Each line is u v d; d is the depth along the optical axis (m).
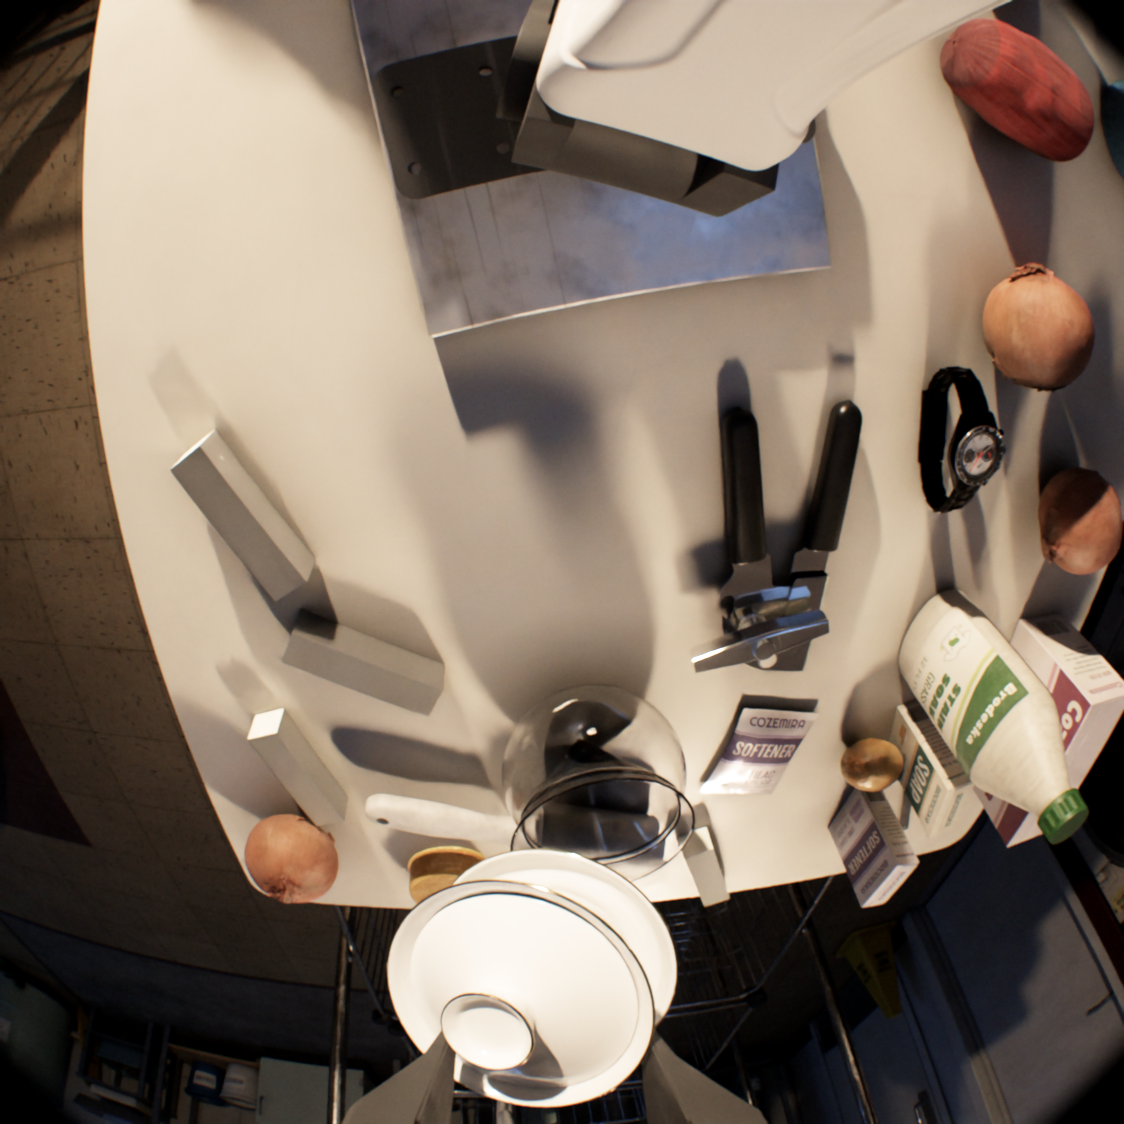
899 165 0.295
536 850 0.250
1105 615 1.569
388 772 0.474
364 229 0.297
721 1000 1.092
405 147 0.261
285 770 0.433
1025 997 1.650
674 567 0.409
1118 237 0.311
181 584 0.383
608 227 0.298
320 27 0.239
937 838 0.619
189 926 2.067
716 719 0.476
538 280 0.309
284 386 0.332
